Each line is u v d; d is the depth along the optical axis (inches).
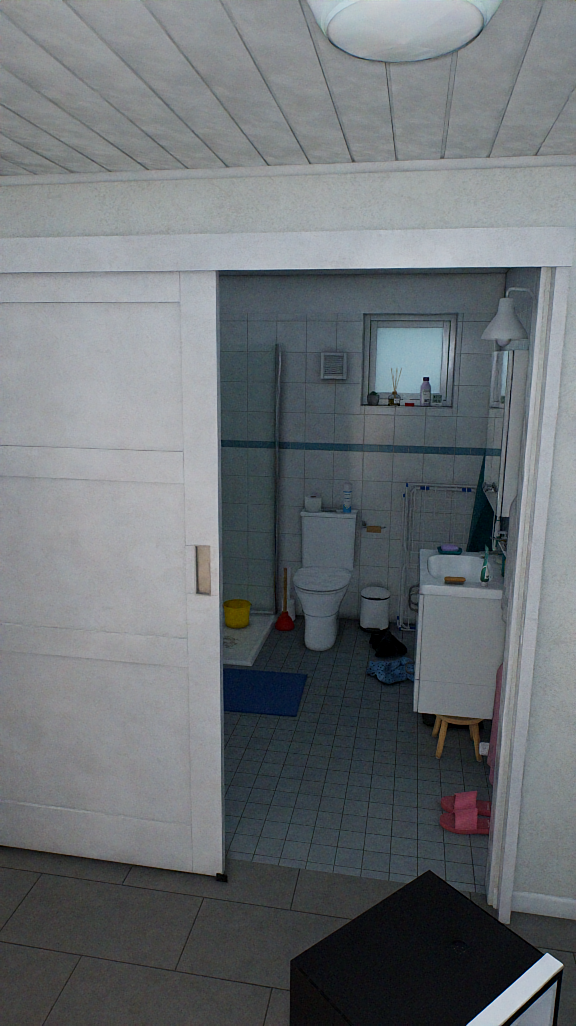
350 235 75.53
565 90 55.34
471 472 180.99
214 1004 78.51
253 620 192.67
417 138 67.70
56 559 91.77
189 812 96.30
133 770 96.50
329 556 186.29
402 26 37.02
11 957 84.36
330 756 127.86
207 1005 78.38
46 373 86.58
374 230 75.00
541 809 89.07
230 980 81.61
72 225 84.15
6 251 82.80
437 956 58.28
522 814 89.68
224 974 82.31
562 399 78.34
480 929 61.10
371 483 186.28
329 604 169.91
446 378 183.10
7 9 43.37
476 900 94.01
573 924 90.18
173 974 82.27
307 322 180.48
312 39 47.36
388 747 130.91
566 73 52.09
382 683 156.79
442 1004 53.94
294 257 77.06
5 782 100.86
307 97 57.43
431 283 173.26
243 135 67.38
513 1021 53.30
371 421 182.84
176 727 93.84
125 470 86.95
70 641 93.51
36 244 81.97
